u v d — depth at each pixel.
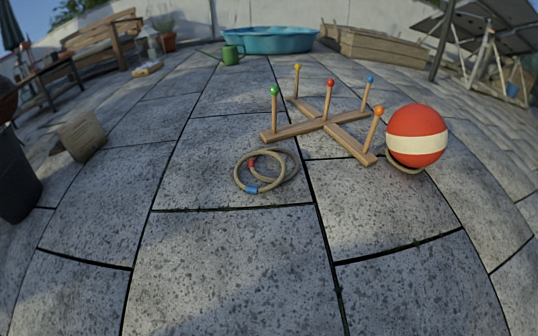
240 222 0.398
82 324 0.203
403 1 1.952
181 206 0.426
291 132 0.604
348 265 0.322
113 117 0.809
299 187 0.464
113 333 0.210
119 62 1.593
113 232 0.364
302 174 0.496
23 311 0.163
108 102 0.992
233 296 0.288
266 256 0.343
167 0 1.890
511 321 0.139
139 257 0.328
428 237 0.342
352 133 0.634
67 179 0.489
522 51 1.228
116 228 0.373
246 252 0.349
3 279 0.188
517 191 0.392
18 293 0.188
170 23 1.952
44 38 1.613
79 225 0.366
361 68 1.316
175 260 0.331
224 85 0.987
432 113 0.384
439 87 1.204
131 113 0.818
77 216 0.385
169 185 0.473
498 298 0.193
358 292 0.282
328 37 1.954
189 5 2.002
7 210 0.282
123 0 1.722
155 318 0.247
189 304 0.273
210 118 0.720
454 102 0.983
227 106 0.791
